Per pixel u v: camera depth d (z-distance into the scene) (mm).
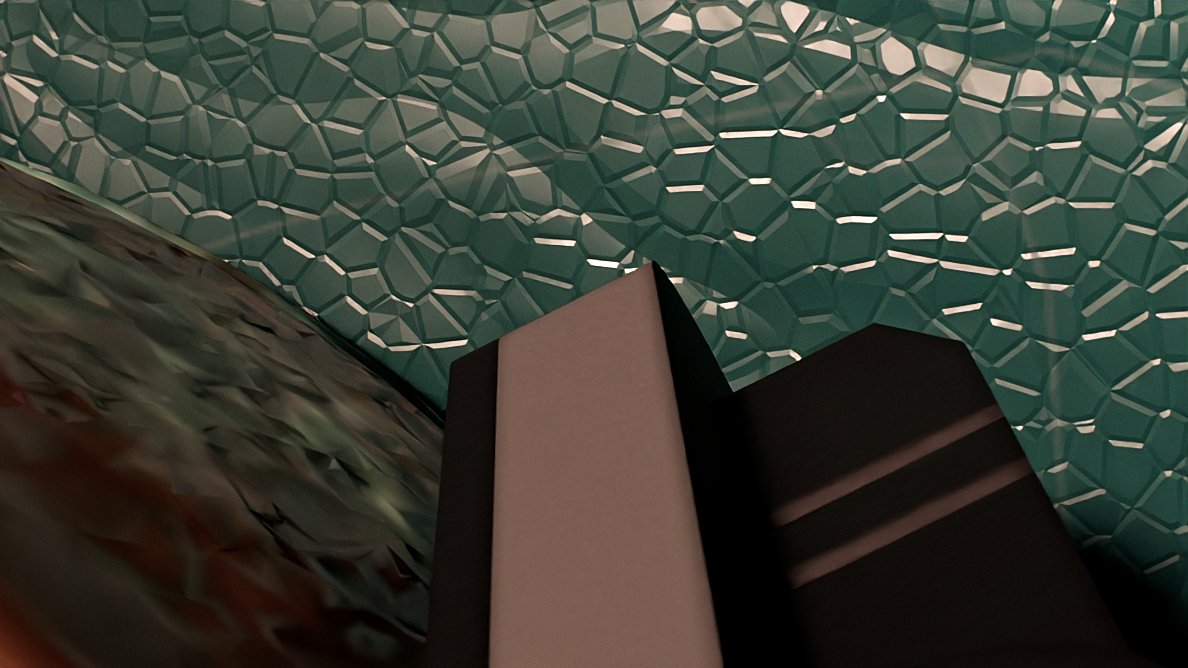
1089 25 92
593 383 69
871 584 60
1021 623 54
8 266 80
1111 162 93
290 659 68
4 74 105
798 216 97
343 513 78
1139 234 93
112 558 67
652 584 55
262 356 88
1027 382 95
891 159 95
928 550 60
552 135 99
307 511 76
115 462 70
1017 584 56
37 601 62
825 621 59
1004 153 94
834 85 95
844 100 95
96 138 105
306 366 91
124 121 104
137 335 81
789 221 97
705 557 55
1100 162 93
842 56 95
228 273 99
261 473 76
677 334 74
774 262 97
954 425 66
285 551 72
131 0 103
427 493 87
